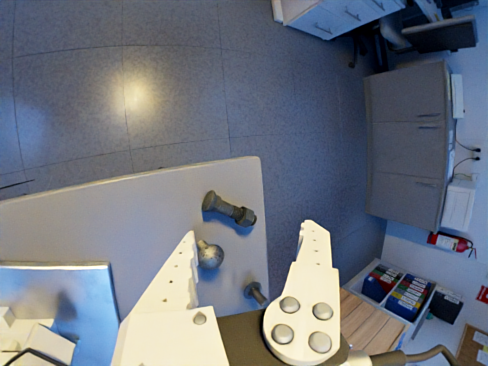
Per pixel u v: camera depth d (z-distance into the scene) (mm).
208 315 52
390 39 992
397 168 1458
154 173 198
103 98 700
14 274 122
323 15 908
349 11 840
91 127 698
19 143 547
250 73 1019
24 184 579
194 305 77
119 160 781
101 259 180
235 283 272
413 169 1331
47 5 476
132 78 744
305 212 1393
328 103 1358
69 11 532
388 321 1019
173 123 874
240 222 233
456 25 600
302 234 104
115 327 181
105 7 604
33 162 590
